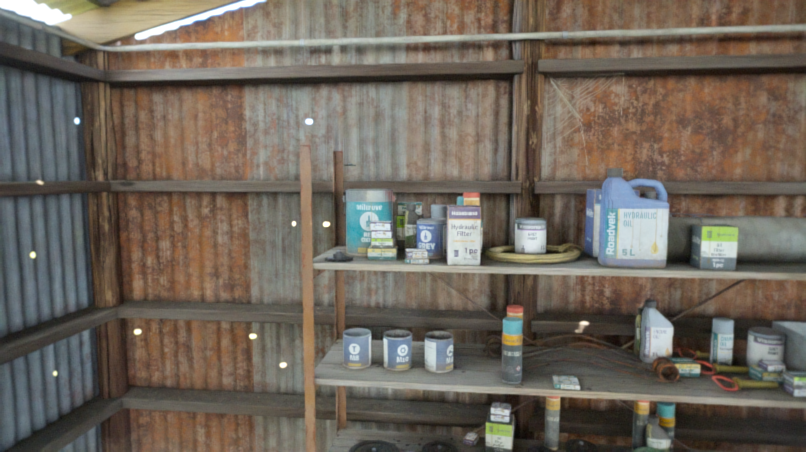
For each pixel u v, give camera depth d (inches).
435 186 89.60
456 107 93.68
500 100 93.14
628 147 90.85
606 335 94.58
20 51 76.89
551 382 69.95
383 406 97.40
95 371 102.79
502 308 96.38
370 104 95.45
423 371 73.84
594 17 89.61
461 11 92.25
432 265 67.84
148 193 102.74
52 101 91.36
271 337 102.73
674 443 95.47
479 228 67.38
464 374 72.74
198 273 103.43
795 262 69.85
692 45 88.01
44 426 89.62
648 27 88.86
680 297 92.54
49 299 90.36
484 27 92.19
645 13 88.93
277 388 103.82
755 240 67.72
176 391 104.08
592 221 74.93
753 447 93.77
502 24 91.73
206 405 98.86
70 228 95.08
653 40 88.64
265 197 99.83
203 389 105.76
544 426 91.53
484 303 96.73
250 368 103.55
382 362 77.40
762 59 81.58
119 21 91.66
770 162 88.98
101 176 96.73
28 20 77.85
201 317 97.18
